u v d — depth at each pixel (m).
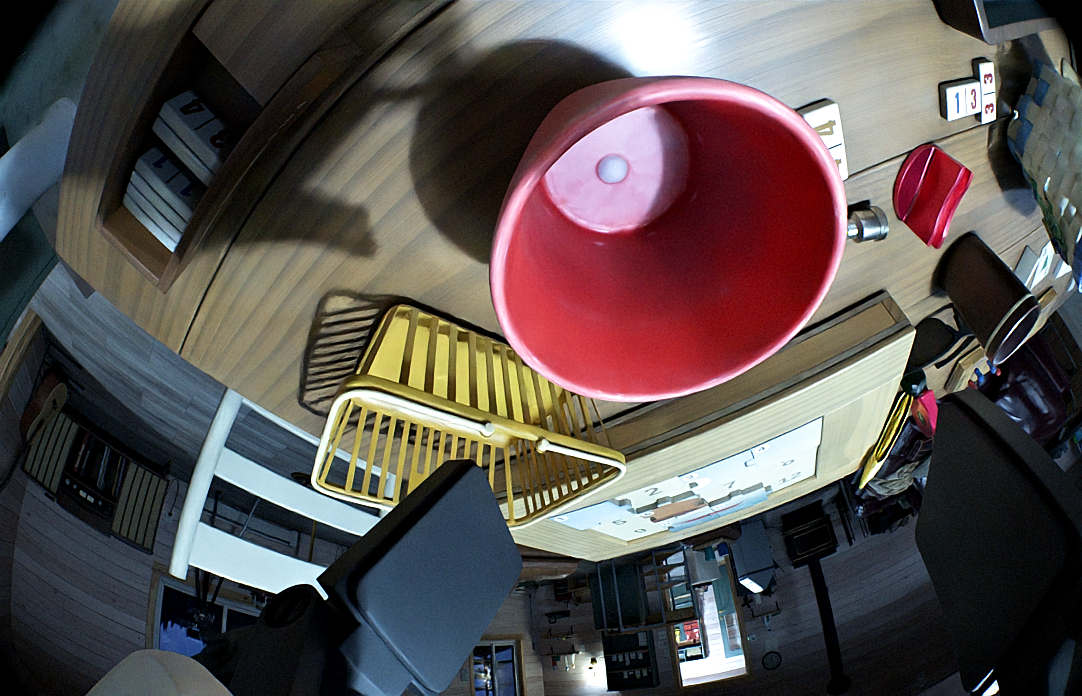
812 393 0.244
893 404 0.392
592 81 0.129
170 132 0.084
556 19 0.107
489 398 0.193
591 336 0.145
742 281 0.135
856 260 0.206
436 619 0.056
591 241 0.176
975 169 0.127
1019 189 0.121
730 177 0.130
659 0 0.099
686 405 0.292
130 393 1.302
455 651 0.057
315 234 0.171
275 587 0.410
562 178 0.158
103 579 1.147
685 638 6.636
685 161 0.152
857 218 0.166
